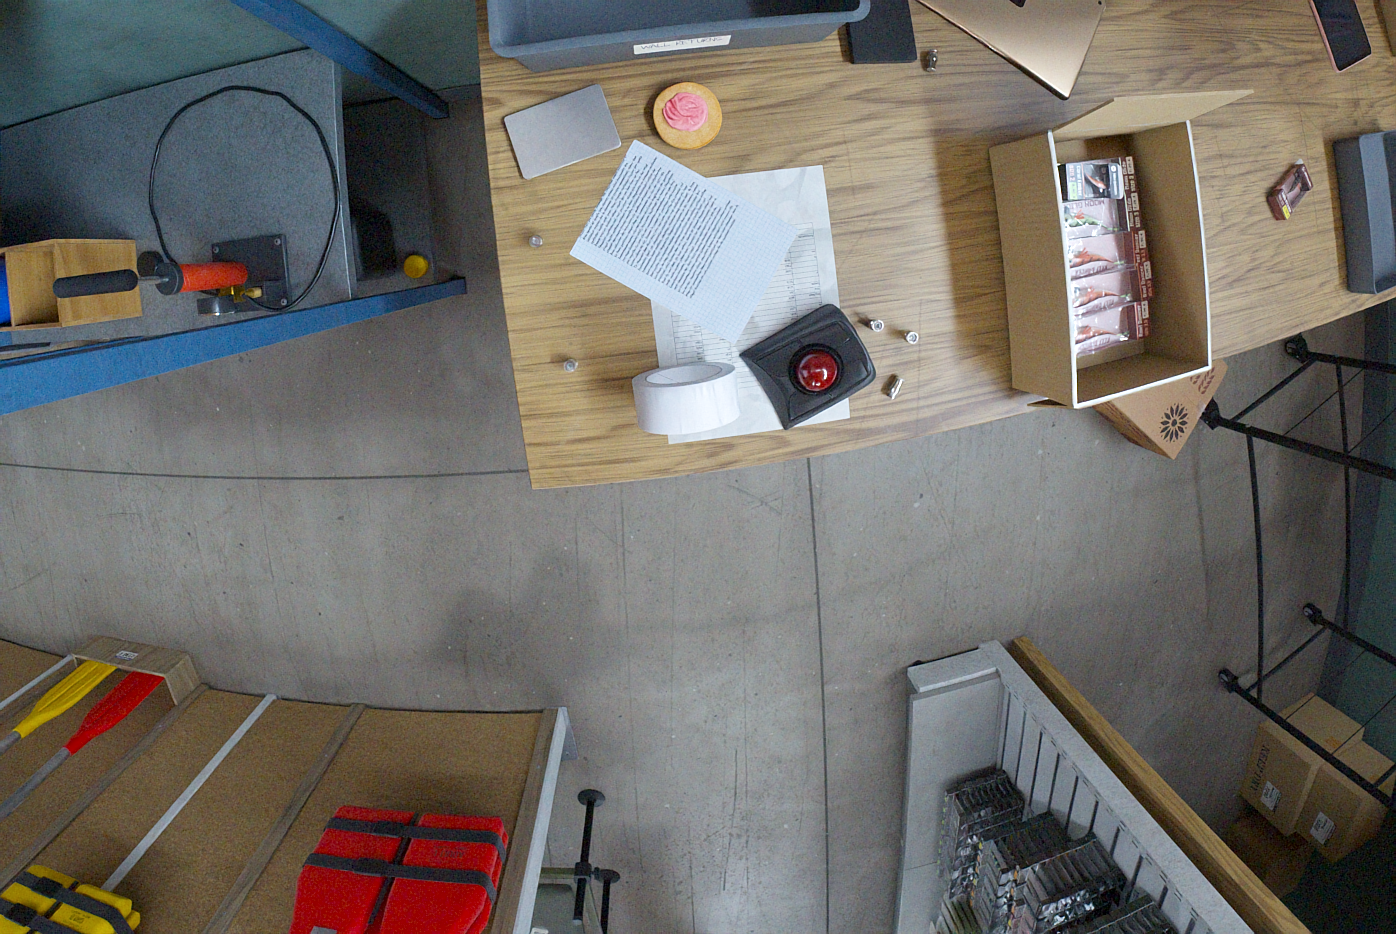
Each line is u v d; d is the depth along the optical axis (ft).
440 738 4.463
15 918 1.516
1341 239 2.296
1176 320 2.060
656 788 4.877
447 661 4.926
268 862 2.817
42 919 1.597
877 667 4.935
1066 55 2.293
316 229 3.265
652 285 2.277
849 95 2.307
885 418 2.264
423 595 4.951
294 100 3.291
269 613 4.928
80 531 4.935
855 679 4.931
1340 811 3.347
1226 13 2.333
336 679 4.906
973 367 2.272
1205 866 2.019
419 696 4.908
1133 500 4.994
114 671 4.781
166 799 3.198
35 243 2.600
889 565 4.976
